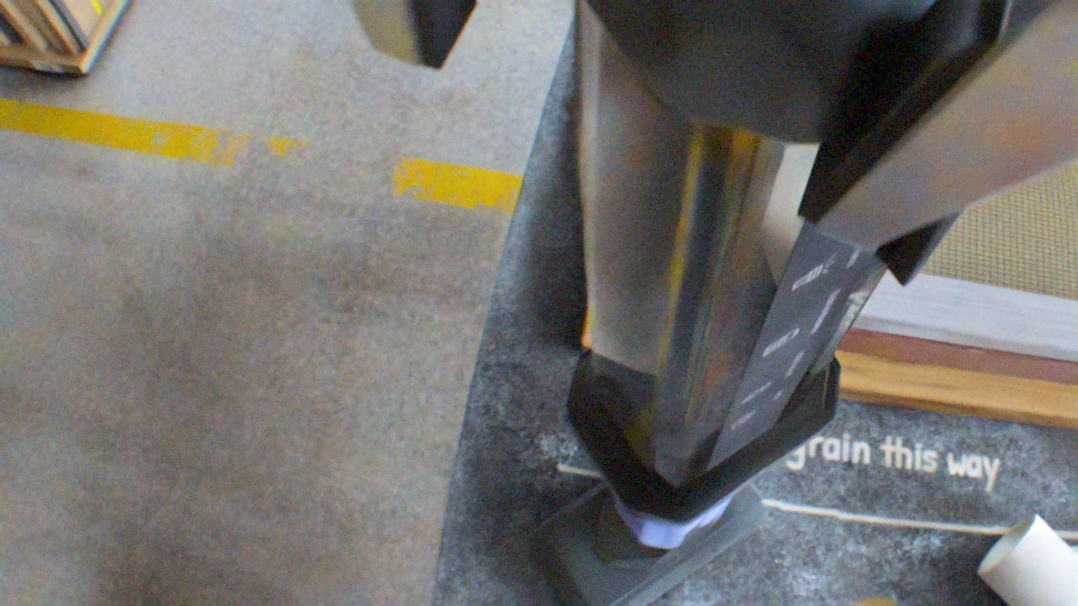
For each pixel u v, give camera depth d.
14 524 0.867
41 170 1.126
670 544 0.287
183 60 1.310
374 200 1.291
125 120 1.223
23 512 0.880
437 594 0.323
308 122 1.322
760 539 0.365
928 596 0.369
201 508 1.004
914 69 0.051
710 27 0.052
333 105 1.347
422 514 1.107
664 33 0.054
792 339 0.135
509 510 0.347
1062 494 0.403
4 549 0.846
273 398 1.115
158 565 0.935
